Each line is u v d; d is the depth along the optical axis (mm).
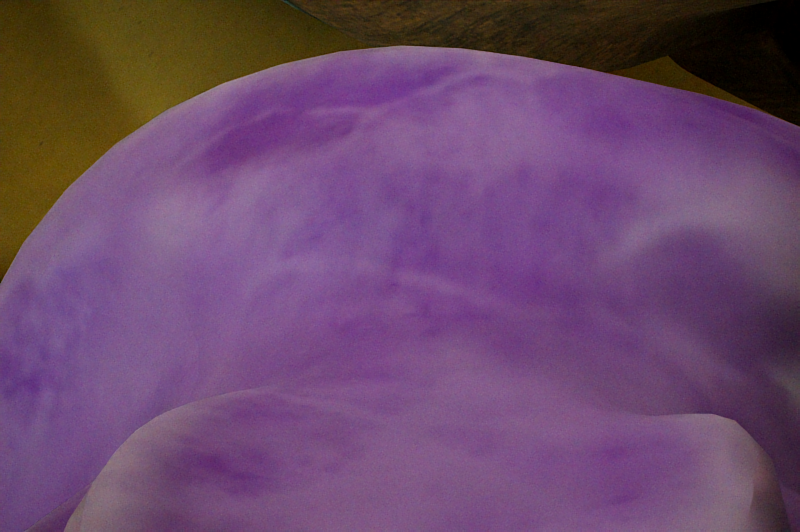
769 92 346
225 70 381
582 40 312
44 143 367
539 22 304
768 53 339
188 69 378
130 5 372
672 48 328
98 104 371
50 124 367
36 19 365
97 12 370
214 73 380
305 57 388
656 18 301
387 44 328
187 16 377
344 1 315
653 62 422
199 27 378
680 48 330
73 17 368
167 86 376
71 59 368
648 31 312
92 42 370
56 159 368
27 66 365
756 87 348
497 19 305
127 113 373
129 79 373
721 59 350
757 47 339
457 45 314
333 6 320
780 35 337
